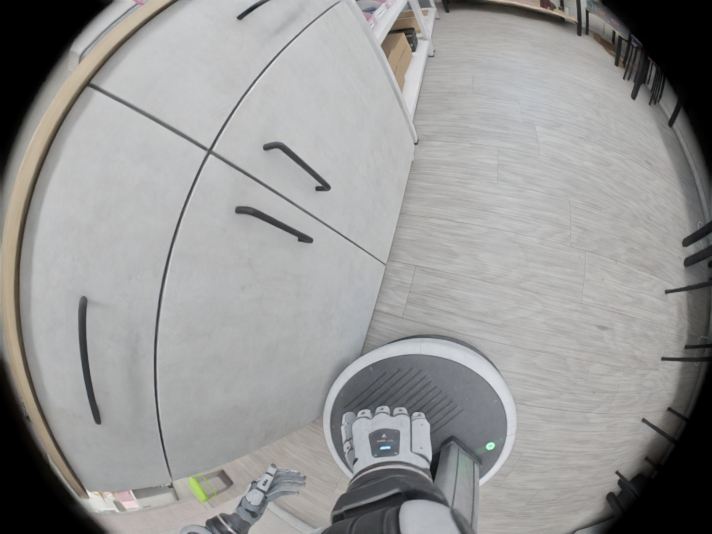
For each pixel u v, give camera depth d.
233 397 0.286
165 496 1.246
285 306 0.367
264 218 0.254
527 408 0.518
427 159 0.847
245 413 0.310
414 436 0.163
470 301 0.689
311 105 0.301
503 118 0.723
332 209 0.426
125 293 0.141
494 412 0.381
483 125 0.761
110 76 0.051
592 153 0.512
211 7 0.085
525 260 0.628
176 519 0.602
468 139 0.783
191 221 0.199
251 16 0.136
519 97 0.692
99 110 0.063
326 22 0.240
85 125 0.056
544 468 0.394
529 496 0.365
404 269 0.807
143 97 0.099
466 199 0.753
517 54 0.699
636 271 0.383
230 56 0.155
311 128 0.319
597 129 0.485
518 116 0.691
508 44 0.728
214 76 0.154
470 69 0.827
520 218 0.655
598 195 0.502
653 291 0.314
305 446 0.822
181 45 0.097
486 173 0.732
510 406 0.368
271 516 0.691
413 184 0.853
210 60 0.138
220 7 0.094
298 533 0.609
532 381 0.536
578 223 0.545
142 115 0.109
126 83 0.073
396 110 0.580
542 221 0.615
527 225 0.640
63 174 0.054
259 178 0.265
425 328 0.736
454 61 0.879
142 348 0.160
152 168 0.142
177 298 0.199
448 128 0.830
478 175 0.745
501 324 0.629
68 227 0.074
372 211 0.579
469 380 0.426
